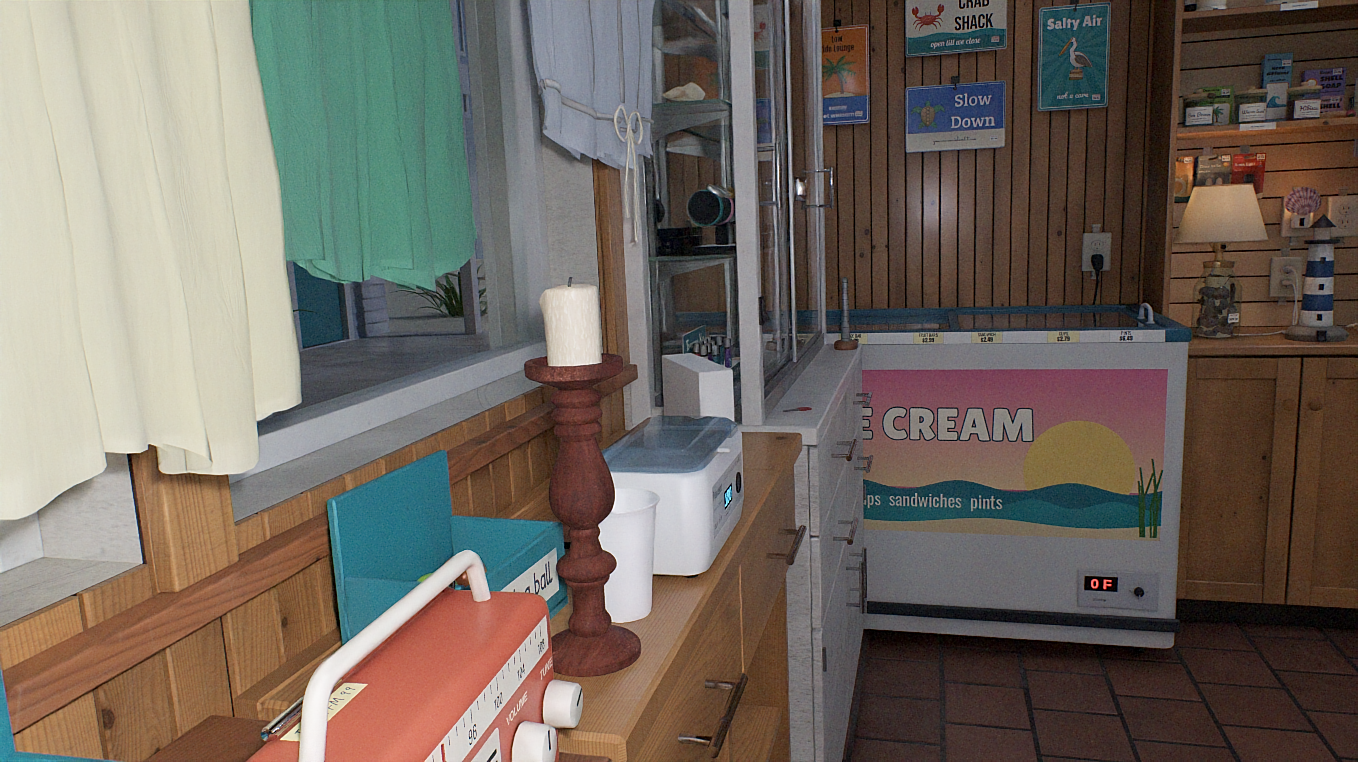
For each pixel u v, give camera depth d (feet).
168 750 2.021
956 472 8.149
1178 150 9.248
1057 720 7.257
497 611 1.708
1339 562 8.316
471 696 1.455
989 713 7.400
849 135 10.013
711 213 5.329
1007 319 9.611
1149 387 7.644
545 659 1.765
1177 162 9.052
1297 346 8.083
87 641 1.798
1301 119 8.437
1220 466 8.421
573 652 2.308
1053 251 9.712
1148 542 7.858
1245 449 8.346
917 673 8.089
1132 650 8.254
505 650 1.593
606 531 2.501
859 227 10.152
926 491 8.243
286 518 2.442
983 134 9.616
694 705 2.766
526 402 3.896
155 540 2.010
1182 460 7.731
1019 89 9.524
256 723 2.118
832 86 9.891
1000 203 9.757
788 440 4.585
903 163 9.925
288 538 2.364
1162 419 7.662
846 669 6.542
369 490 2.401
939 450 8.152
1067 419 7.845
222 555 2.149
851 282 10.276
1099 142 9.427
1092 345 7.698
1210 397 8.343
